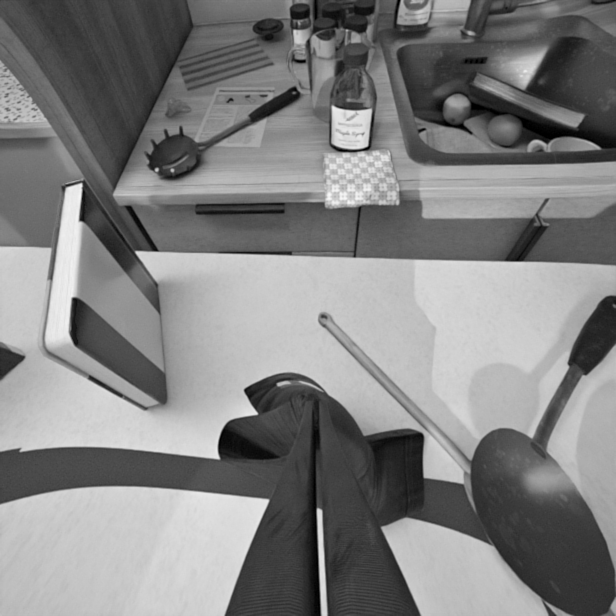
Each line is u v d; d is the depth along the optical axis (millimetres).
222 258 524
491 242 635
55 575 339
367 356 412
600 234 604
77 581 334
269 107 653
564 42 760
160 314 476
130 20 622
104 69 547
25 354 455
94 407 408
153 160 571
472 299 454
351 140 558
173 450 375
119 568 331
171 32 802
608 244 623
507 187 512
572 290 450
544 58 789
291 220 615
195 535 333
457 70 823
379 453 297
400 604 83
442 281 474
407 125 611
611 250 636
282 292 482
